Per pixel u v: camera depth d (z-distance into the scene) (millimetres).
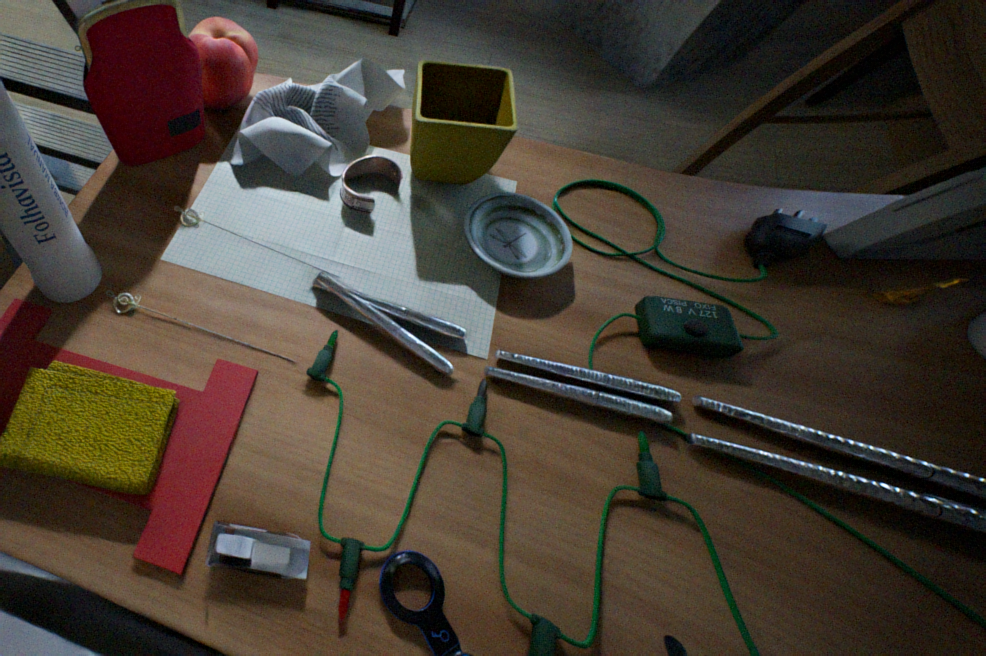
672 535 366
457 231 504
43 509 369
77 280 444
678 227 510
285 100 552
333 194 528
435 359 419
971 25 1105
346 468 386
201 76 508
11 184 344
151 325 447
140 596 341
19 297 461
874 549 374
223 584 345
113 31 436
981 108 1024
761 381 427
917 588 367
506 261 475
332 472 384
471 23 1948
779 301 466
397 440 397
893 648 352
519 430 402
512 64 1819
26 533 361
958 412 423
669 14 1626
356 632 332
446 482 381
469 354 436
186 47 473
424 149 484
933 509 376
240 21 1939
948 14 1142
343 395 415
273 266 480
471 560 354
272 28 1918
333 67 1800
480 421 394
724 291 471
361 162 526
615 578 351
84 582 345
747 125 1355
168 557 348
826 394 424
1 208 359
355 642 329
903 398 425
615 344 442
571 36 1907
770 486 387
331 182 537
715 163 1565
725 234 505
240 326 448
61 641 338
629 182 541
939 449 409
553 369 418
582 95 1734
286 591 343
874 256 489
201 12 1967
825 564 367
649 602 346
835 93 1646
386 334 445
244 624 334
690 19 1585
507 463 389
